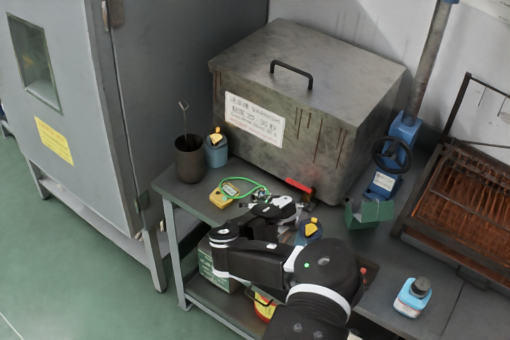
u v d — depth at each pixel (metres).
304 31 1.411
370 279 1.148
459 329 1.046
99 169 1.339
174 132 1.452
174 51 1.260
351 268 0.671
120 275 1.994
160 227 2.013
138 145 1.318
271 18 1.615
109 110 1.145
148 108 1.280
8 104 1.558
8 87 1.463
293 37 1.376
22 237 2.081
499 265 1.087
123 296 1.918
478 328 1.046
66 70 1.118
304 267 0.700
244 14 1.477
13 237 2.074
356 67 1.277
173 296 1.943
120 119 1.200
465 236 1.264
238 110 1.301
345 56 1.317
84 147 1.317
